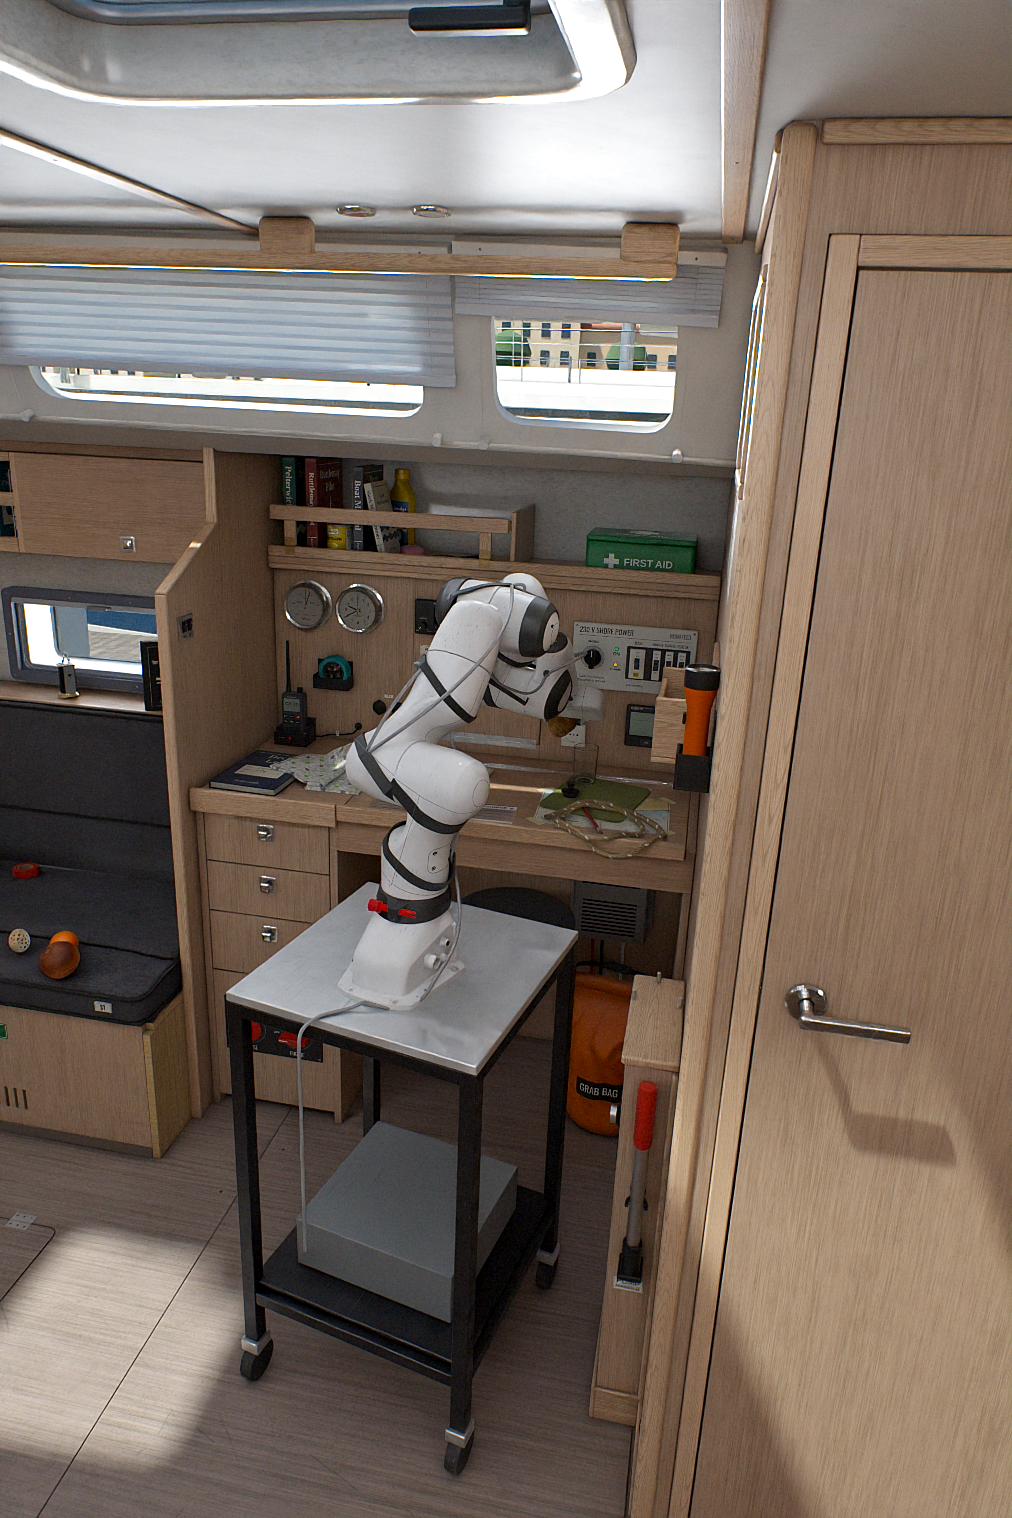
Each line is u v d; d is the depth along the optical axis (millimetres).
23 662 2980
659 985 1772
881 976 1246
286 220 1650
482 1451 1746
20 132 1174
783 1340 1444
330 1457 1726
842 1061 1292
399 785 1568
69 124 1128
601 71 837
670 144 1106
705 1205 1406
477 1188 1541
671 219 1541
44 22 892
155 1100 2325
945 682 1125
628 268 1591
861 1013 1266
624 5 729
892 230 1009
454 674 1595
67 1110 2387
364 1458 1726
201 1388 1836
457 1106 2597
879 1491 1493
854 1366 1433
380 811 2202
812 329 1050
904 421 1054
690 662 2461
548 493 2661
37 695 2879
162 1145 2380
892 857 1198
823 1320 1419
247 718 2552
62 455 2467
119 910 2550
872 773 1172
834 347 1043
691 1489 1600
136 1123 2357
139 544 2499
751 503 1108
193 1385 1840
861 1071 1291
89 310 1947
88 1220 2195
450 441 2024
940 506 1072
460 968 1684
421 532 2759
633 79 893
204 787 2344
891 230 1009
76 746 2718
